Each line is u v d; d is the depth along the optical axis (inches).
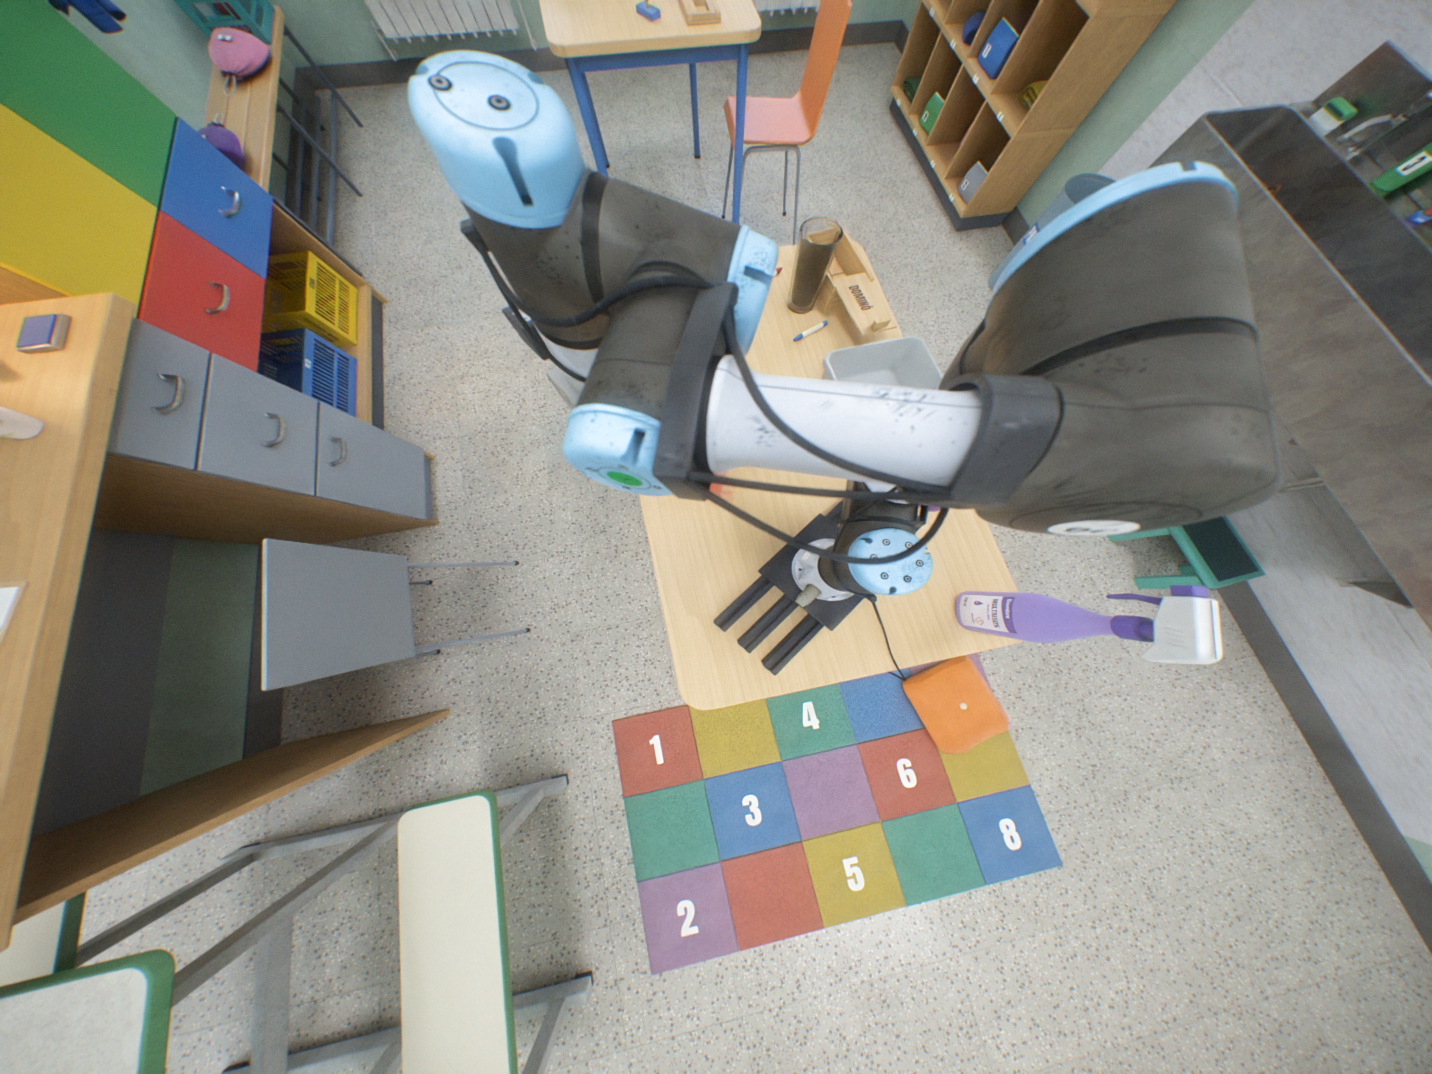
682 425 4.41
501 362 56.56
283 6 62.06
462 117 4.17
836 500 22.47
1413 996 38.94
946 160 65.95
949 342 59.71
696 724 43.70
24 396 21.64
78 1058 16.57
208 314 34.27
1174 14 41.84
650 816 41.15
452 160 4.35
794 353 25.22
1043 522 4.79
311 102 69.96
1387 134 31.15
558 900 39.22
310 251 49.46
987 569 21.58
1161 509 3.82
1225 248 3.94
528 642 45.97
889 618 20.69
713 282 5.08
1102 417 3.77
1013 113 52.59
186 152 35.71
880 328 23.32
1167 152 36.24
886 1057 36.59
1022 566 50.17
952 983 38.24
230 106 50.03
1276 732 45.45
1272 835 42.52
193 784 32.17
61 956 25.61
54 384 21.89
